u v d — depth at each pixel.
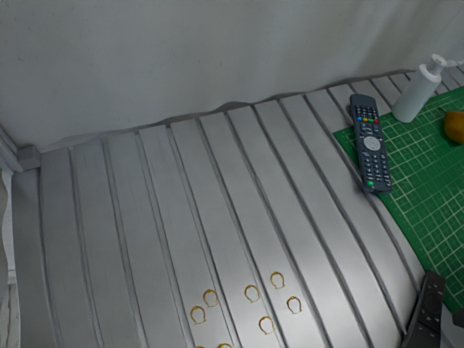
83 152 0.482
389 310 0.380
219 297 0.393
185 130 0.518
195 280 0.391
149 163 0.479
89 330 0.349
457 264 0.414
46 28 0.324
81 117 0.467
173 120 0.630
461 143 0.545
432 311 0.360
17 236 0.402
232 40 0.443
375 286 0.398
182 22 0.384
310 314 0.377
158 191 0.454
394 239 0.439
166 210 0.439
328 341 0.365
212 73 0.470
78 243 0.407
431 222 0.451
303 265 0.409
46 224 0.416
